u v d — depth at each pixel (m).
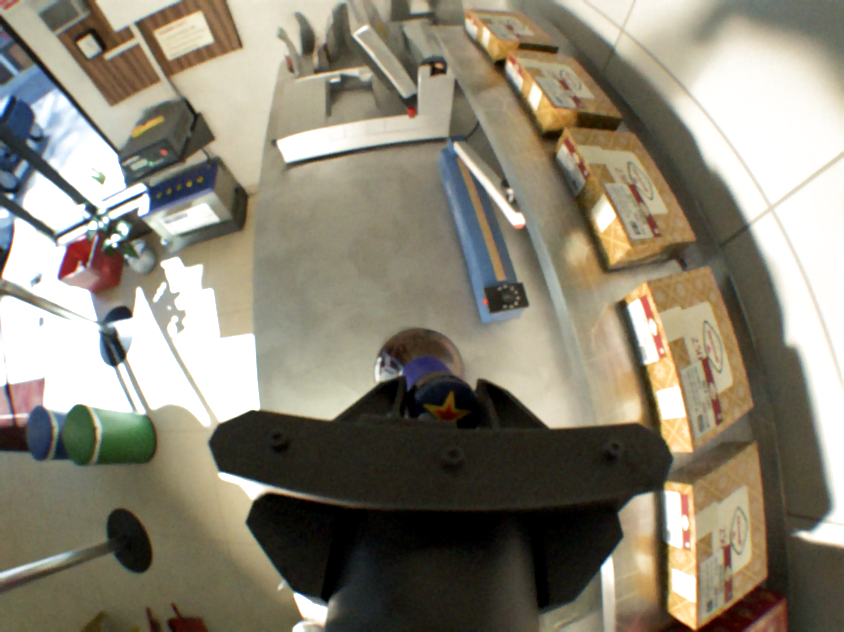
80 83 0.725
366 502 0.056
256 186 1.784
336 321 0.660
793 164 0.134
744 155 0.180
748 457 0.162
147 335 1.558
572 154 0.271
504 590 0.052
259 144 1.489
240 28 0.854
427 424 0.077
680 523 0.164
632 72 0.285
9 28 0.398
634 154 0.261
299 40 0.993
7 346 1.510
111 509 1.194
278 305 0.672
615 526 0.071
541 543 0.072
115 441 1.046
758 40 0.119
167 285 1.661
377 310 0.667
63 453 0.965
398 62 0.587
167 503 1.249
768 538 0.158
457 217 0.697
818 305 0.135
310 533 0.076
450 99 0.686
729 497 0.153
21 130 2.132
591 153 0.257
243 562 1.175
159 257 1.728
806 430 0.143
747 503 0.148
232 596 1.097
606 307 0.254
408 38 0.654
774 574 0.139
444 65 0.615
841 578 0.083
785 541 0.139
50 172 1.027
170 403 1.435
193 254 1.724
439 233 0.724
